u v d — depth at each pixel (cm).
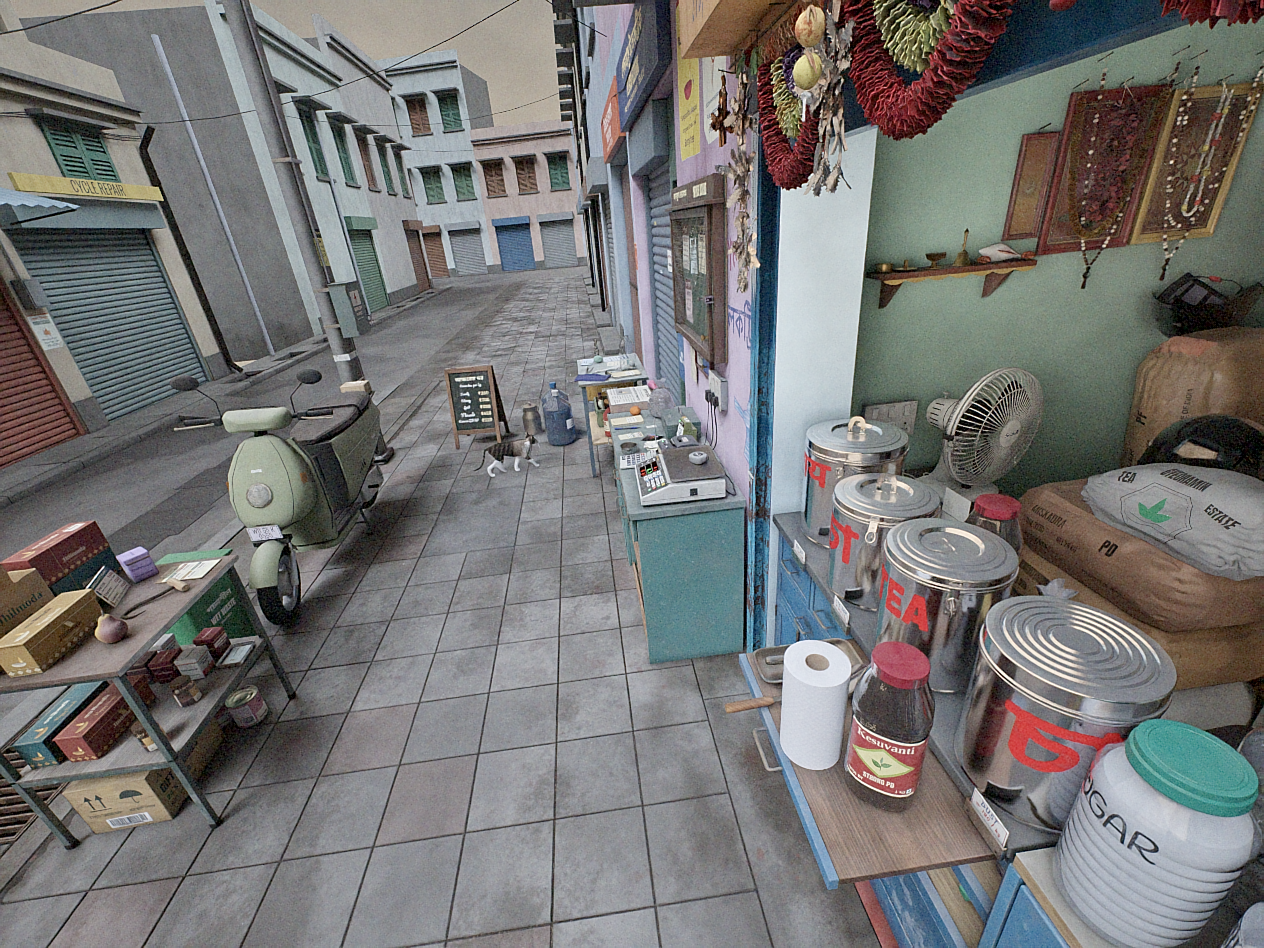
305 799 194.6
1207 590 131.4
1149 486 140.2
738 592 227.4
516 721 217.8
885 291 188.3
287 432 601.2
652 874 162.8
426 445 525.4
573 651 251.2
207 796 199.1
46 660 158.5
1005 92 169.2
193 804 196.6
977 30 56.0
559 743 206.6
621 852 168.8
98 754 175.1
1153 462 157.8
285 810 191.4
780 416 176.7
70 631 167.0
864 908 150.4
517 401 637.7
